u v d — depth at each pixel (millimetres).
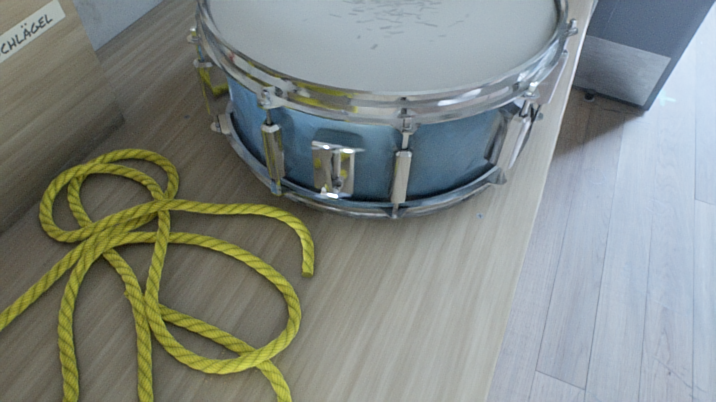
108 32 718
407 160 432
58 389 409
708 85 2160
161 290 468
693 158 1877
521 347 1392
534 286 1515
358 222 524
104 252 482
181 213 526
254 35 466
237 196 542
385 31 476
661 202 1737
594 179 1797
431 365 429
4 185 488
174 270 482
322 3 505
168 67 682
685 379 1346
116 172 547
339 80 427
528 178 568
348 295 470
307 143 474
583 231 1650
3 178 485
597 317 1455
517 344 1397
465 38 471
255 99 474
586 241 1624
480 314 460
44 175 527
